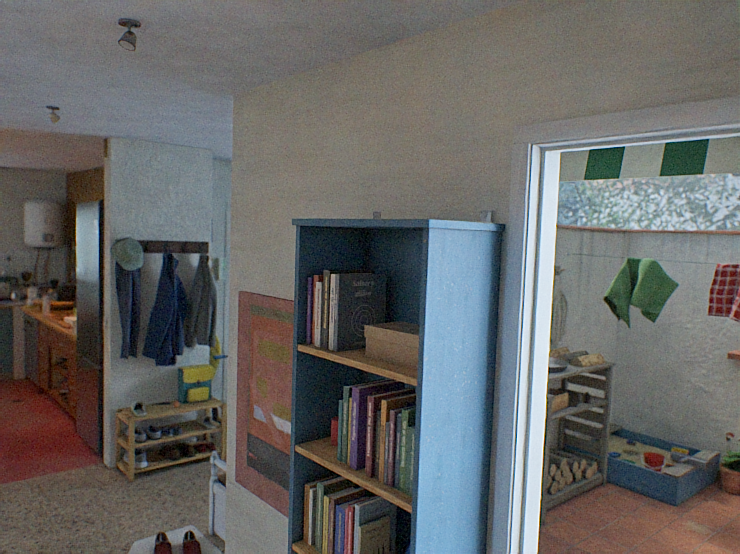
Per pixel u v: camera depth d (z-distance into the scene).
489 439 1.718
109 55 2.282
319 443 2.001
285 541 2.600
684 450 4.781
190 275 4.824
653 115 1.350
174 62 2.348
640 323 5.183
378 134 2.082
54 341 5.909
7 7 1.809
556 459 4.190
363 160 2.146
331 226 1.925
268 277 2.662
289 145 2.511
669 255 4.985
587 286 4.947
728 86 1.245
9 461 4.594
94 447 4.728
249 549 2.847
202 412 4.987
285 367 2.518
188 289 4.822
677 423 4.965
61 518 3.733
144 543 3.470
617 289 4.295
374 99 2.094
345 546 1.847
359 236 2.092
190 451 4.603
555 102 1.554
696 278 4.828
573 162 1.964
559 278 4.543
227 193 5.675
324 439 2.041
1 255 7.321
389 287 2.035
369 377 2.125
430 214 1.901
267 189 2.653
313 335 1.950
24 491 4.090
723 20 1.250
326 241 2.000
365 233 2.109
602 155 1.891
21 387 6.664
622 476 4.500
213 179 5.571
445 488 1.607
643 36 1.377
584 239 4.858
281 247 2.575
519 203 1.629
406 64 1.969
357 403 1.769
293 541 2.008
